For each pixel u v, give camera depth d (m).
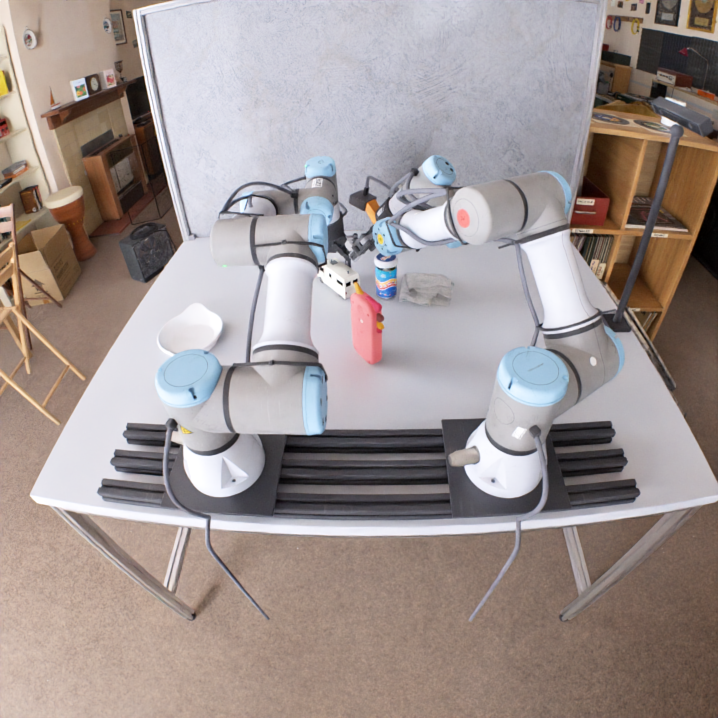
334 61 1.005
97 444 0.722
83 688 0.944
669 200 1.562
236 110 1.086
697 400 1.787
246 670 1.059
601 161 1.527
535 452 0.565
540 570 1.277
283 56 0.994
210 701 0.977
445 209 0.564
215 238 0.609
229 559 1.341
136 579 0.916
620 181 1.407
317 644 1.130
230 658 1.084
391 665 1.078
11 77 2.210
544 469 0.496
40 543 1.319
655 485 0.626
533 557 1.315
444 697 0.996
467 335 0.937
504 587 1.245
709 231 2.669
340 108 1.088
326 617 1.196
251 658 1.089
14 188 2.724
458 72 1.016
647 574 1.210
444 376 0.845
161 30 0.926
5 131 2.363
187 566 1.312
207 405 0.516
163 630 1.134
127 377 0.859
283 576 1.300
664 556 1.249
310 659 1.093
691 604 1.096
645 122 1.349
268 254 0.612
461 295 1.052
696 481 0.620
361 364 0.877
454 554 1.347
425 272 1.135
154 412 0.785
